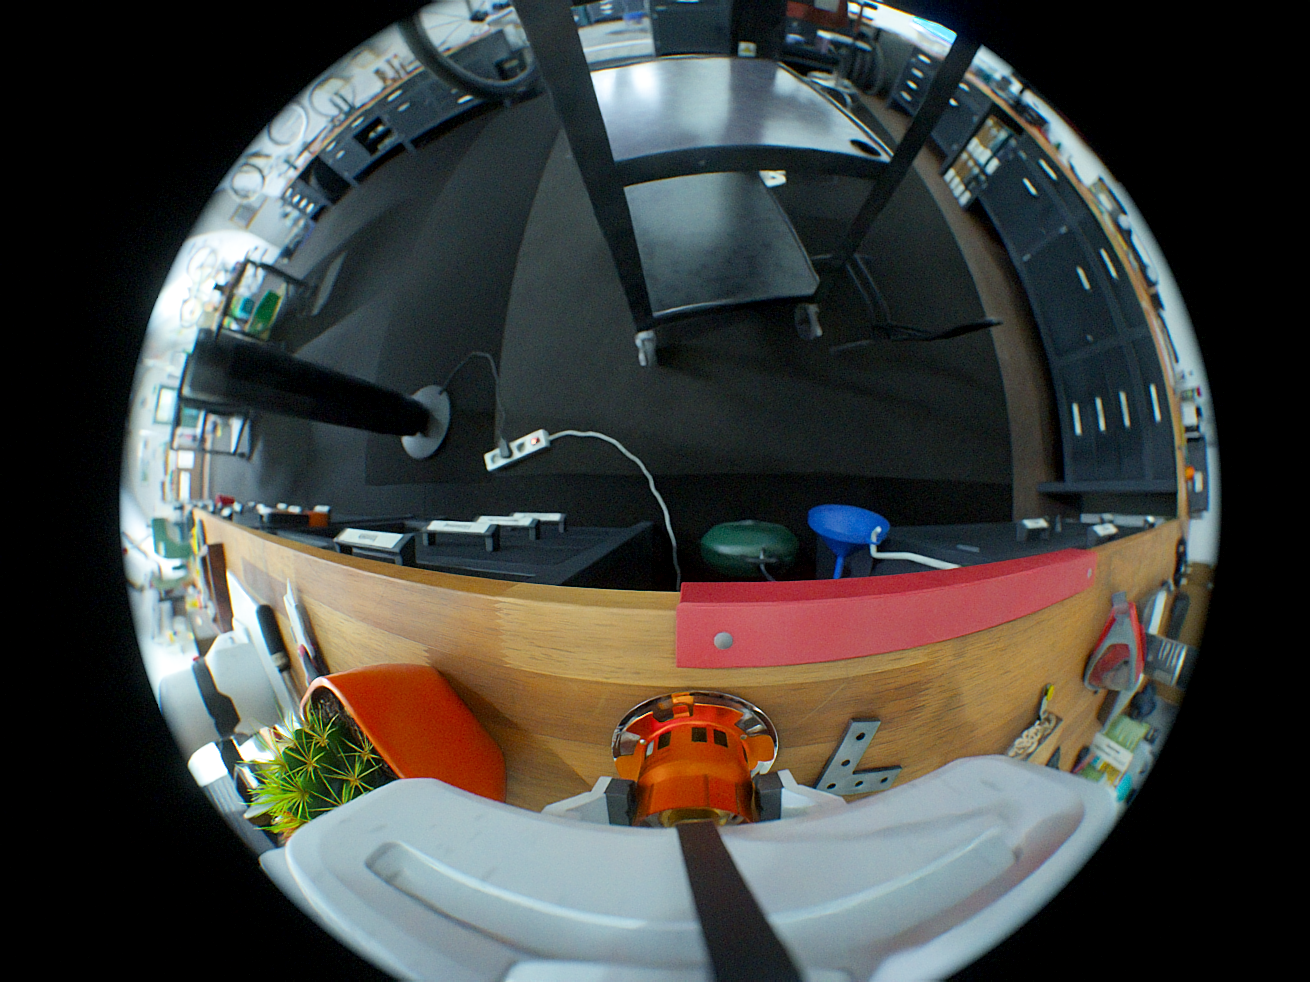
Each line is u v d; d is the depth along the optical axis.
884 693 0.122
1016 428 0.867
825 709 0.125
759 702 0.127
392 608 0.140
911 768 0.120
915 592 0.120
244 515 0.542
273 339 1.211
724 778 0.092
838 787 0.120
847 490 0.933
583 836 0.053
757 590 0.142
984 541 0.421
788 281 0.743
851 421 0.925
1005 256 0.825
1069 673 0.106
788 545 0.694
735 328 0.947
